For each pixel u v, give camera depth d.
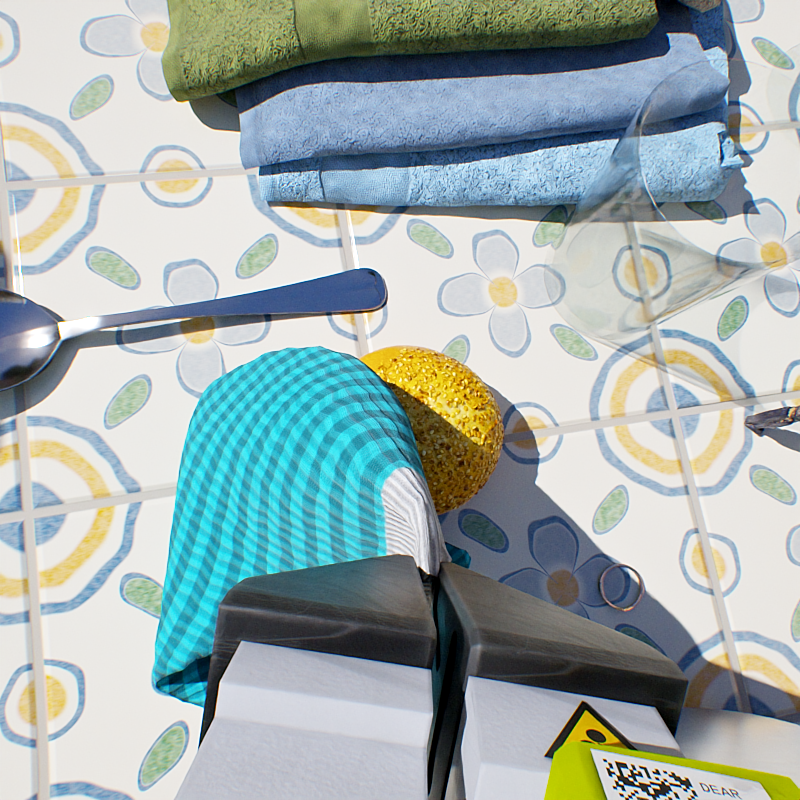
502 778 0.061
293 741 0.065
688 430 0.290
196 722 0.241
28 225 0.265
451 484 0.240
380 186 0.277
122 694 0.239
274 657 0.071
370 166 0.274
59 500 0.248
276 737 0.065
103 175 0.273
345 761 0.063
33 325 0.255
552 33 0.271
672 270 0.303
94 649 0.241
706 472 0.287
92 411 0.255
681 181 0.289
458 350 0.281
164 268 0.269
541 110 0.272
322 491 0.169
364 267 0.282
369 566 0.111
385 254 0.284
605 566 0.273
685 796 0.053
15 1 0.280
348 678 0.070
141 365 0.261
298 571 0.096
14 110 0.272
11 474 0.247
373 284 0.279
